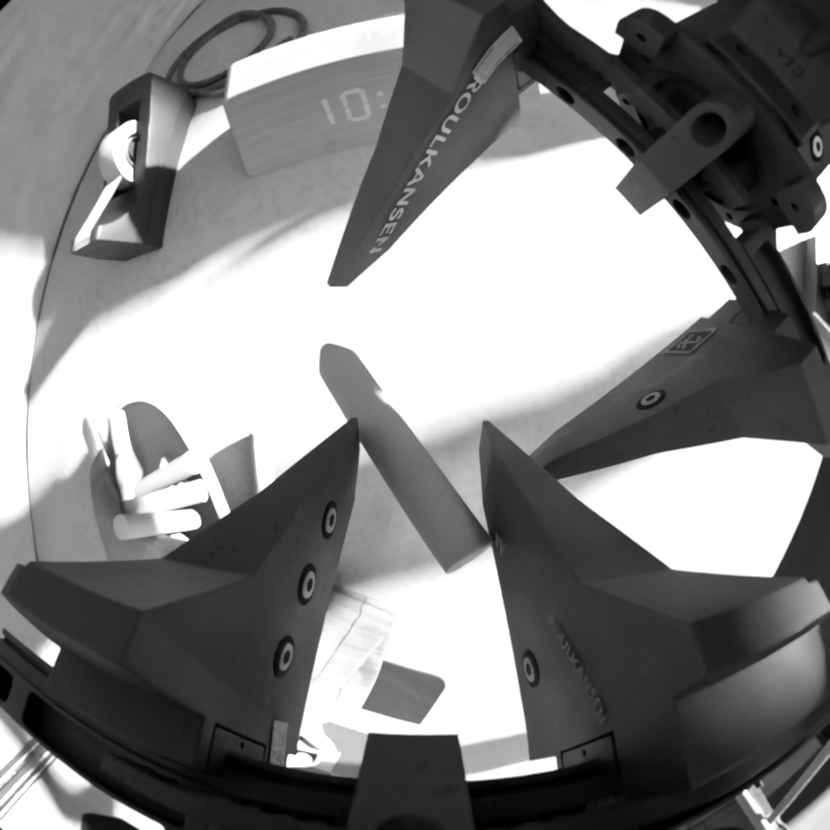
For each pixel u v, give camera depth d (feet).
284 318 0.705
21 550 0.823
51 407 0.795
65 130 0.503
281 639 0.174
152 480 0.641
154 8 0.421
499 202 0.644
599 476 0.700
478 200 0.647
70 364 0.767
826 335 0.573
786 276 0.186
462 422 0.706
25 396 0.793
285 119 0.525
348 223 0.268
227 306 0.710
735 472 0.672
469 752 0.836
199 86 0.620
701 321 0.304
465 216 0.653
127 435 0.663
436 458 0.719
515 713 0.799
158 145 0.566
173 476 0.626
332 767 0.887
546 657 0.176
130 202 0.572
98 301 0.735
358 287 0.687
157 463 0.736
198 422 0.749
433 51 0.167
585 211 0.631
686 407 0.222
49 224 0.660
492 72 0.193
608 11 0.508
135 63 0.559
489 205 0.647
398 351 0.698
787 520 0.671
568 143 0.610
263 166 0.640
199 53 0.611
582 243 0.642
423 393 0.704
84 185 0.692
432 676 0.785
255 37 0.600
